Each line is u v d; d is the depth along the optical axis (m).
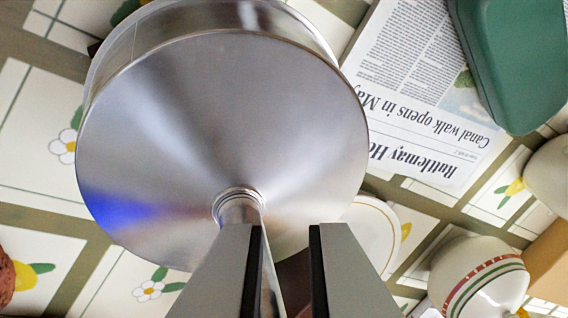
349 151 0.128
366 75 0.339
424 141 0.405
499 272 0.473
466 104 0.399
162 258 0.136
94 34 0.257
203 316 0.070
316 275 0.080
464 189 0.481
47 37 0.248
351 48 0.322
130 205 0.121
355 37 0.321
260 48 0.110
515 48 0.326
